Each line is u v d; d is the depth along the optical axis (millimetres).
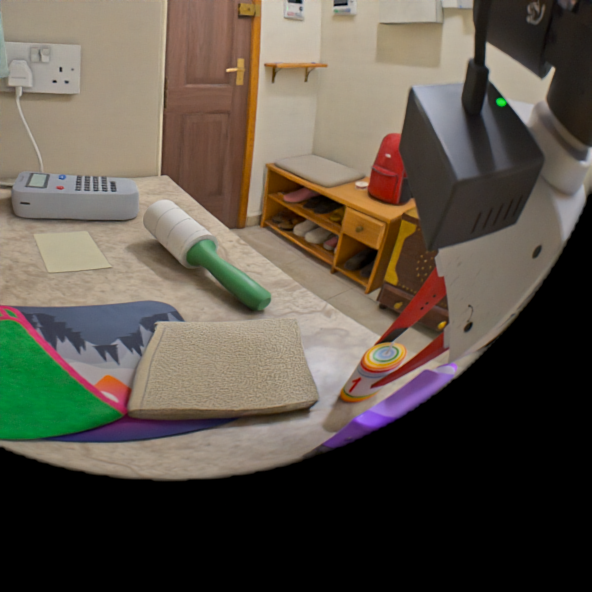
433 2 1633
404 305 1115
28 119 745
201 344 269
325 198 2150
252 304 342
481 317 82
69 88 744
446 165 96
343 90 2345
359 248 1753
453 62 1578
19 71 690
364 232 1544
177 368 233
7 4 734
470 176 85
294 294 373
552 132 95
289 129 2506
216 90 2332
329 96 2464
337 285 1573
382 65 2051
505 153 87
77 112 778
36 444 107
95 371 235
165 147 2229
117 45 806
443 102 127
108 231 549
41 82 727
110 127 800
